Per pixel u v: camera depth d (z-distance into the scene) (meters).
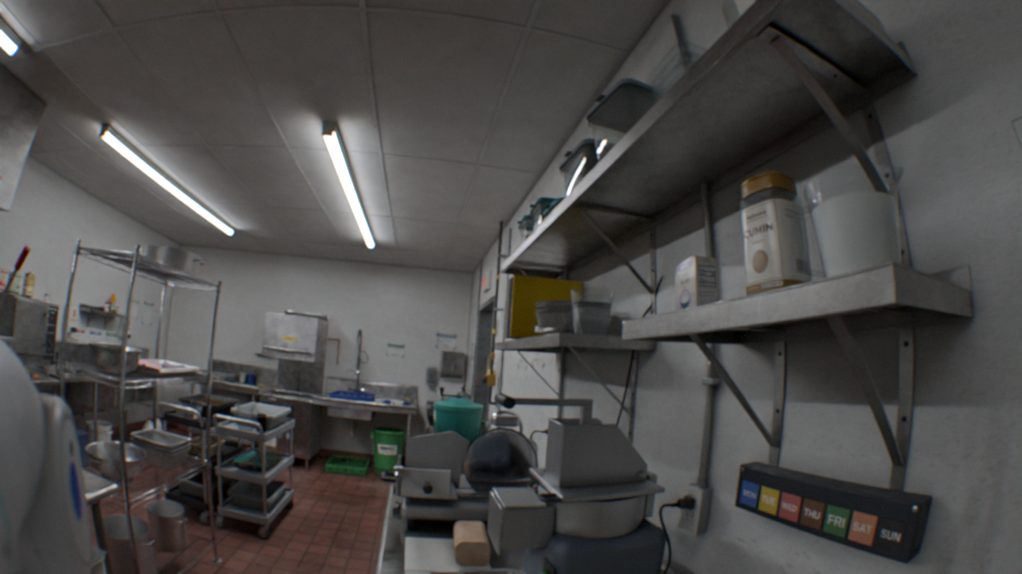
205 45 1.279
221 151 2.270
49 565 0.065
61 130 1.615
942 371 0.328
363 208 3.351
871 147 0.469
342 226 3.905
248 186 2.885
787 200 0.488
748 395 0.740
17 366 0.077
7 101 0.945
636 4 1.146
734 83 0.561
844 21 0.355
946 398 0.313
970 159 0.285
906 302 0.236
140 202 3.152
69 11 0.783
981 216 0.276
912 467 0.341
